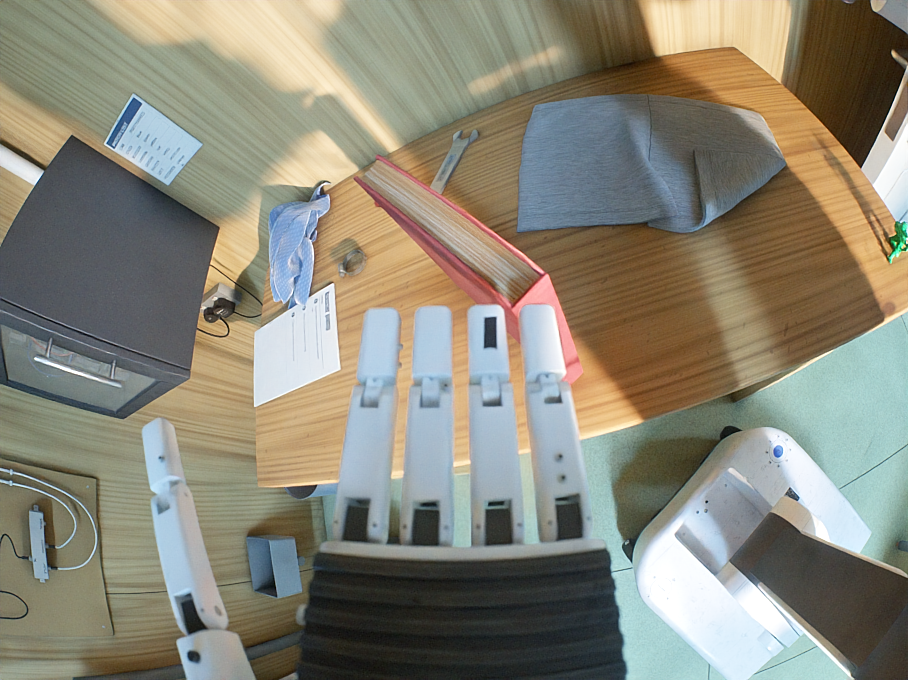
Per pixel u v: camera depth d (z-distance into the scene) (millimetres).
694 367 292
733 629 440
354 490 95
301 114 480
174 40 270
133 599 557
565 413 108
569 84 468
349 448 104
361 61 415
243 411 1245
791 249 262
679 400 291
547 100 476
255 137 495
